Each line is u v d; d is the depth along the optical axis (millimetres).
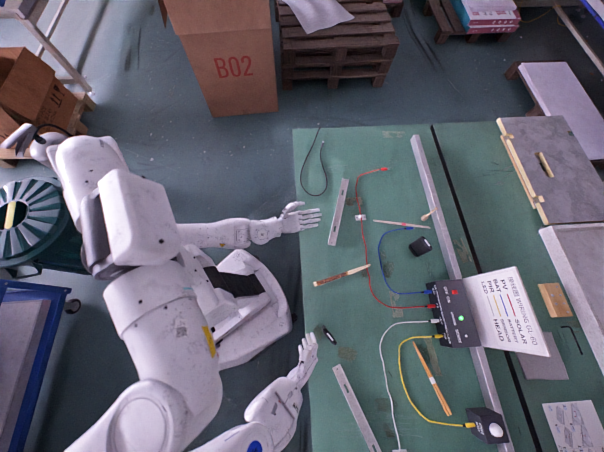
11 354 1298
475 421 743
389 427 769
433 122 2237
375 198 1067
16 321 1358
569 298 917
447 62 2537
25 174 1998
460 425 748
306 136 1190
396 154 1155
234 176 2008
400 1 2683
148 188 335
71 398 1438
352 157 1146
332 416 778
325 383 811
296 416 530
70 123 2033
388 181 1100
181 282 345
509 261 969
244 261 1369
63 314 1607
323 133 1197
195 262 601
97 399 1437
